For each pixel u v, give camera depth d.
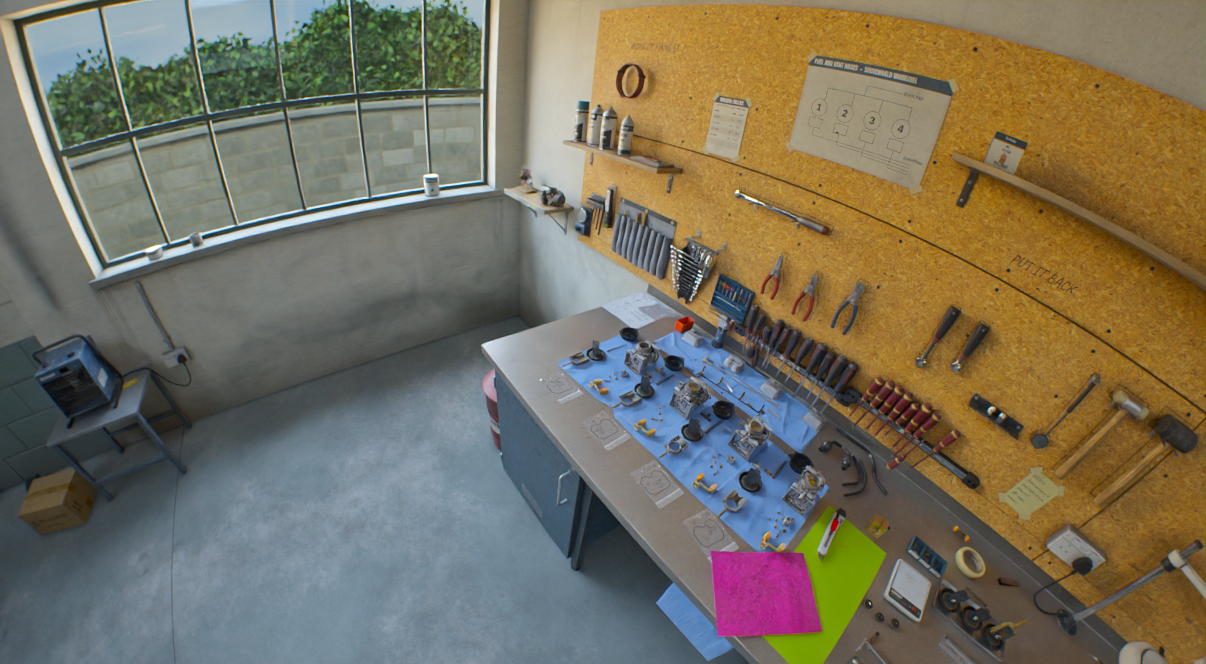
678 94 1.317
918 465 0.994
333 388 2.282
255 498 1.578
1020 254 0.647
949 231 0.778
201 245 1.509
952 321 0.812
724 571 0.801
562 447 1.077
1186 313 0.354
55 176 0.888
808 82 0.937
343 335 2.316
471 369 2.596
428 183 2.166
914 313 0.916
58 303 1.072
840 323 1.117
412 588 1.419
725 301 1.461
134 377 1.419
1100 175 0.450
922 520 0.913
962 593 0.662
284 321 2.007
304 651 1.106
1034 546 0.703
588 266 2.210
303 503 1.625
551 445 1.236
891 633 0.659
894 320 0.970
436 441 2.077
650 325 1.620
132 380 1.399
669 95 1.350
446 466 1.955
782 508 0.951
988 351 0.766
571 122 1.920
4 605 0.664
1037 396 0.675
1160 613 0.380
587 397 1.239
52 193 0.886
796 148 1.049
